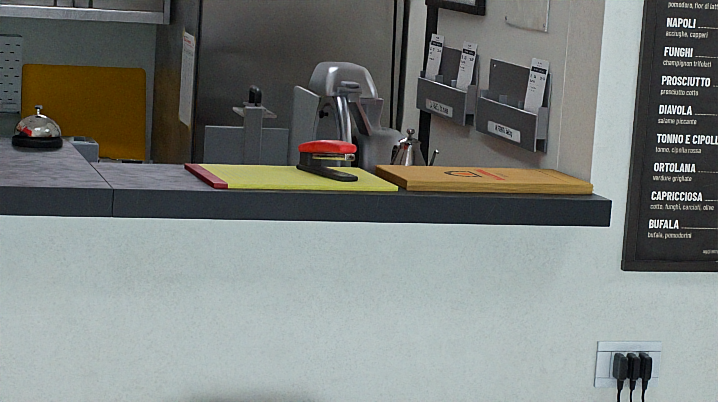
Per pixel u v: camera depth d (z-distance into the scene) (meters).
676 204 3.098
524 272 3.050
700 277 3.140
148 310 2.887
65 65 6.658
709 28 3.062
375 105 5.075
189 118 6.057
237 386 2.947
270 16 5.972
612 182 3.067
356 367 2.997
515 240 3.037
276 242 2.926
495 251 3.030
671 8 3.038
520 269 3.047
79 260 2.845
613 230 3.082
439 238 3.000
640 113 3.042
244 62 5.973
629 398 3.140
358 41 6.066
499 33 3.495
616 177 3.068
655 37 3.038
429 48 3.880
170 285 2.891
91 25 6.678
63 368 2.866
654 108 3.058
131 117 6.707
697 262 3.115
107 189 2.738
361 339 2.991
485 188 2.955
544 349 3.082
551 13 3.245
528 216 2.927
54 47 6.655
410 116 6.073
